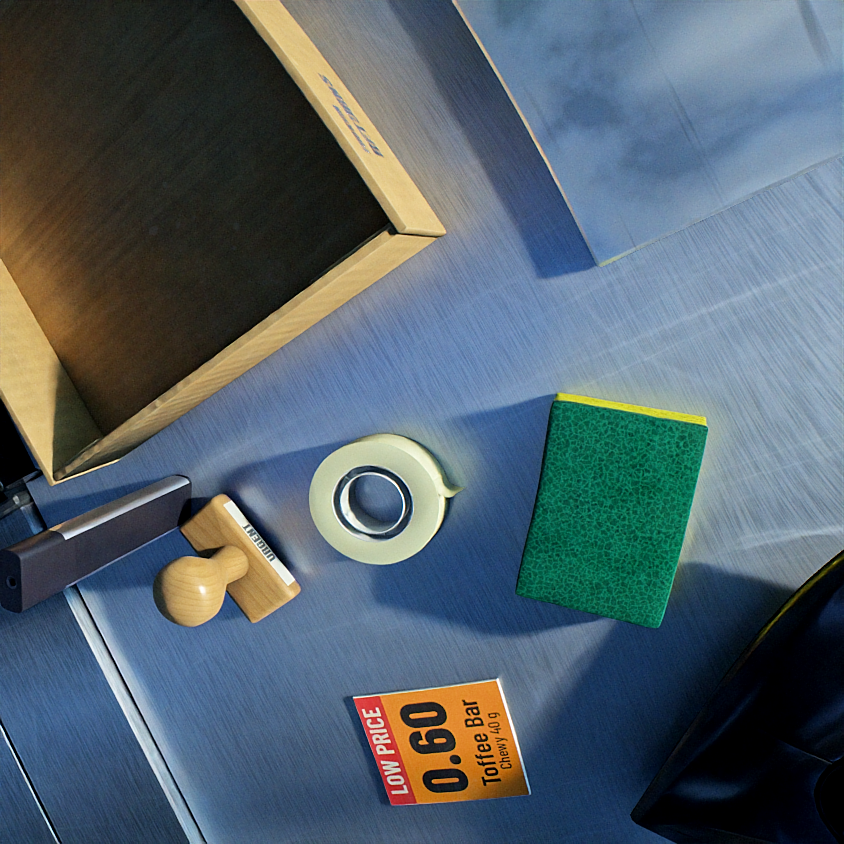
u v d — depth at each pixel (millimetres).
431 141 303
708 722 266
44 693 507
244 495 394
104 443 366
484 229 300
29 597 315
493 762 346
